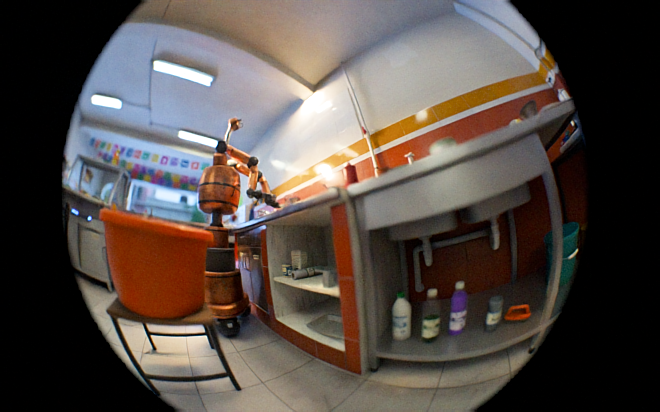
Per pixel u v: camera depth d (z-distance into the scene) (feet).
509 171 0.763
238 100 6.878
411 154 3.052
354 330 1.463
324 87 6.274
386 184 1.691
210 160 10.614
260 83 6.227
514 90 1.113
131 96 2.525
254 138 10.374
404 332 1.386
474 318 0.995
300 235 4.008
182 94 4.934
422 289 2.512
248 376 0.941
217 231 3.167
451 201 1.224
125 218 0.523
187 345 1.061
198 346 1.213
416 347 1.073
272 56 4.922
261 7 2.475
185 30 1.678
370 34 4.141
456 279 2.079
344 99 5.187
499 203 1.037
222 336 1.911
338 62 5.680
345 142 4.811
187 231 1.149
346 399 0.636
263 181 4.586
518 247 1.188
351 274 1.708
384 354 1.172
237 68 4.998
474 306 1.268
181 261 1.048
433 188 1.380
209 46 2.981
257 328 2.663
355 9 2.992
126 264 0.443
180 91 4.692
